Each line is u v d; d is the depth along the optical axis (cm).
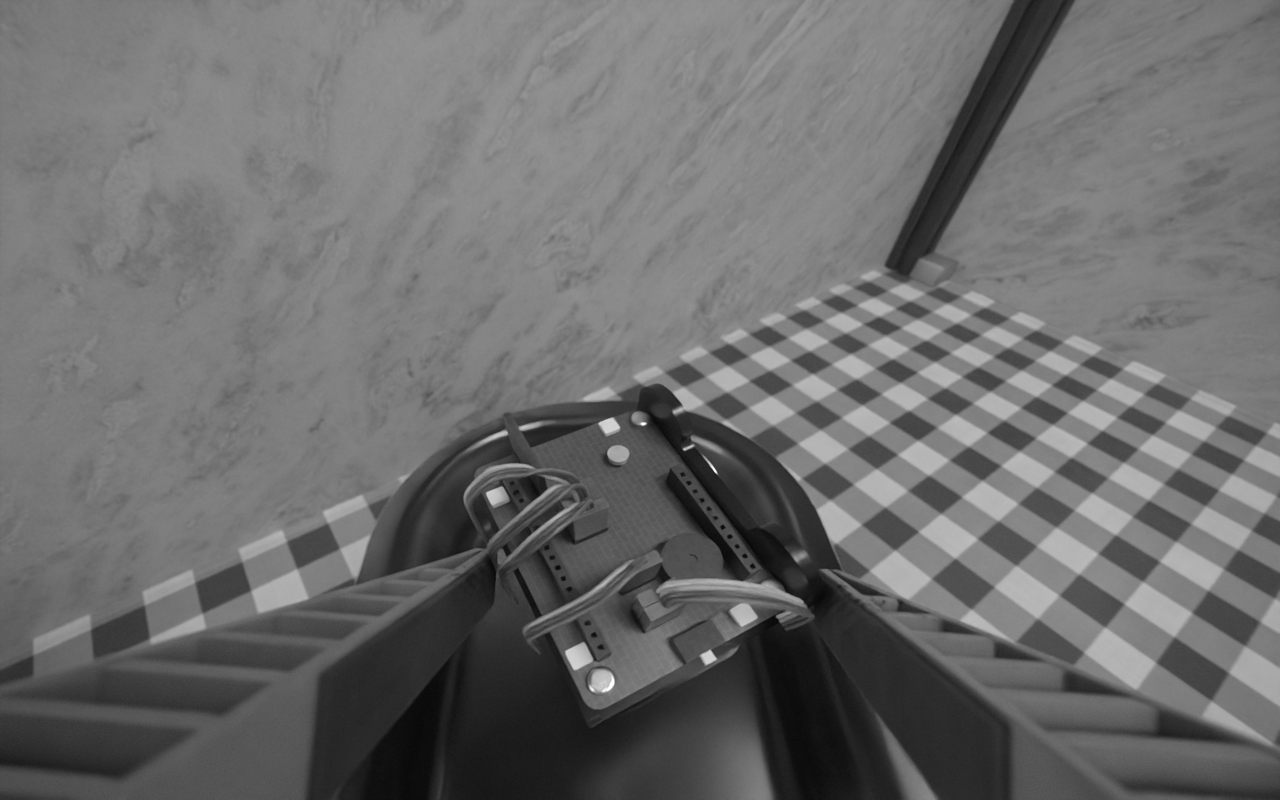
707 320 46.2
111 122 17.4
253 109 19.2
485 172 25.7
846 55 34.1
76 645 28.9
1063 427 41.6
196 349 23.7
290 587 31.4
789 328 50.7
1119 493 37.1
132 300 21.0
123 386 23.0
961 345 49.1
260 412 27.6
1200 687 28.0
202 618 30.1
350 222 23.7
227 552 32.9
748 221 40.0
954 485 37.4
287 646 6.2
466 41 21.5
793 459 39.0
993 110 44.4
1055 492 37.1
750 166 36.0
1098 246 45.6
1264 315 39.8
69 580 27.9
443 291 28.9
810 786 23.6
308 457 31.4
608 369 42.7
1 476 22.7
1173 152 39.4
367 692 6.4
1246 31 34.2
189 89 17.9
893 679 7.4
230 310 23.4
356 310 26.8
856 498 36.5
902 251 56.9
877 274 58.1
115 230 19.3
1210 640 29.8
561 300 34.5
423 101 22.1
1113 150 41.9
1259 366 41.4
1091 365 47.2
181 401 24.9
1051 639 29.7
